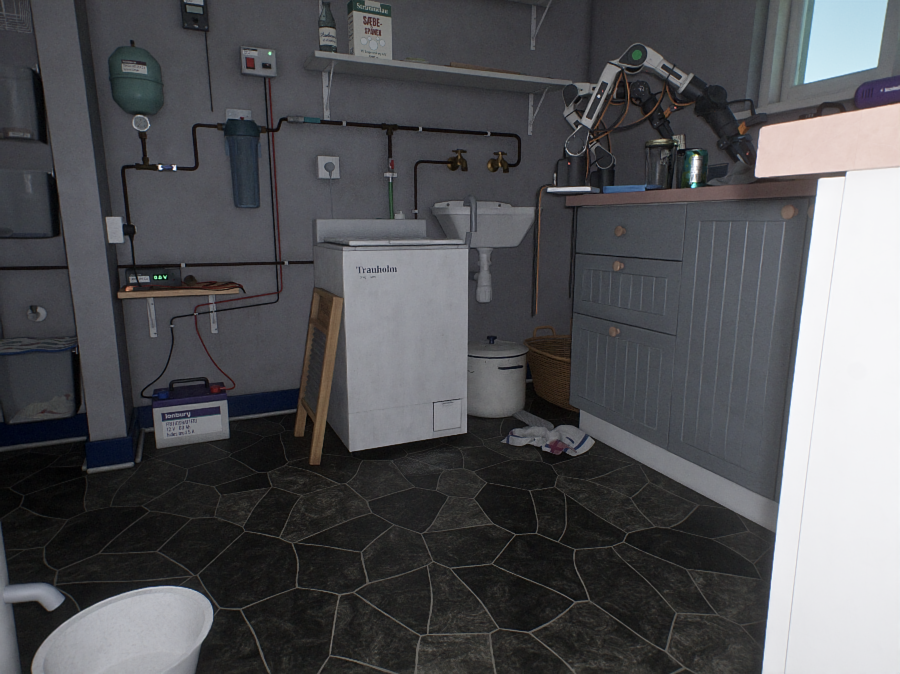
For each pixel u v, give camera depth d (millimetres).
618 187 1927
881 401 375
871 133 360
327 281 2085
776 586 457
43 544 1492
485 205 2685
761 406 1482
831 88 1909
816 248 406
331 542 1488
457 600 1263
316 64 2210
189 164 2178
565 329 3012
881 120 354
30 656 1117
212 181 2219
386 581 1328
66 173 1752
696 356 1655
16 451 2084
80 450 2088
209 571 1370
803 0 1979
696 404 1669
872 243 373
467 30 2520
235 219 2275
